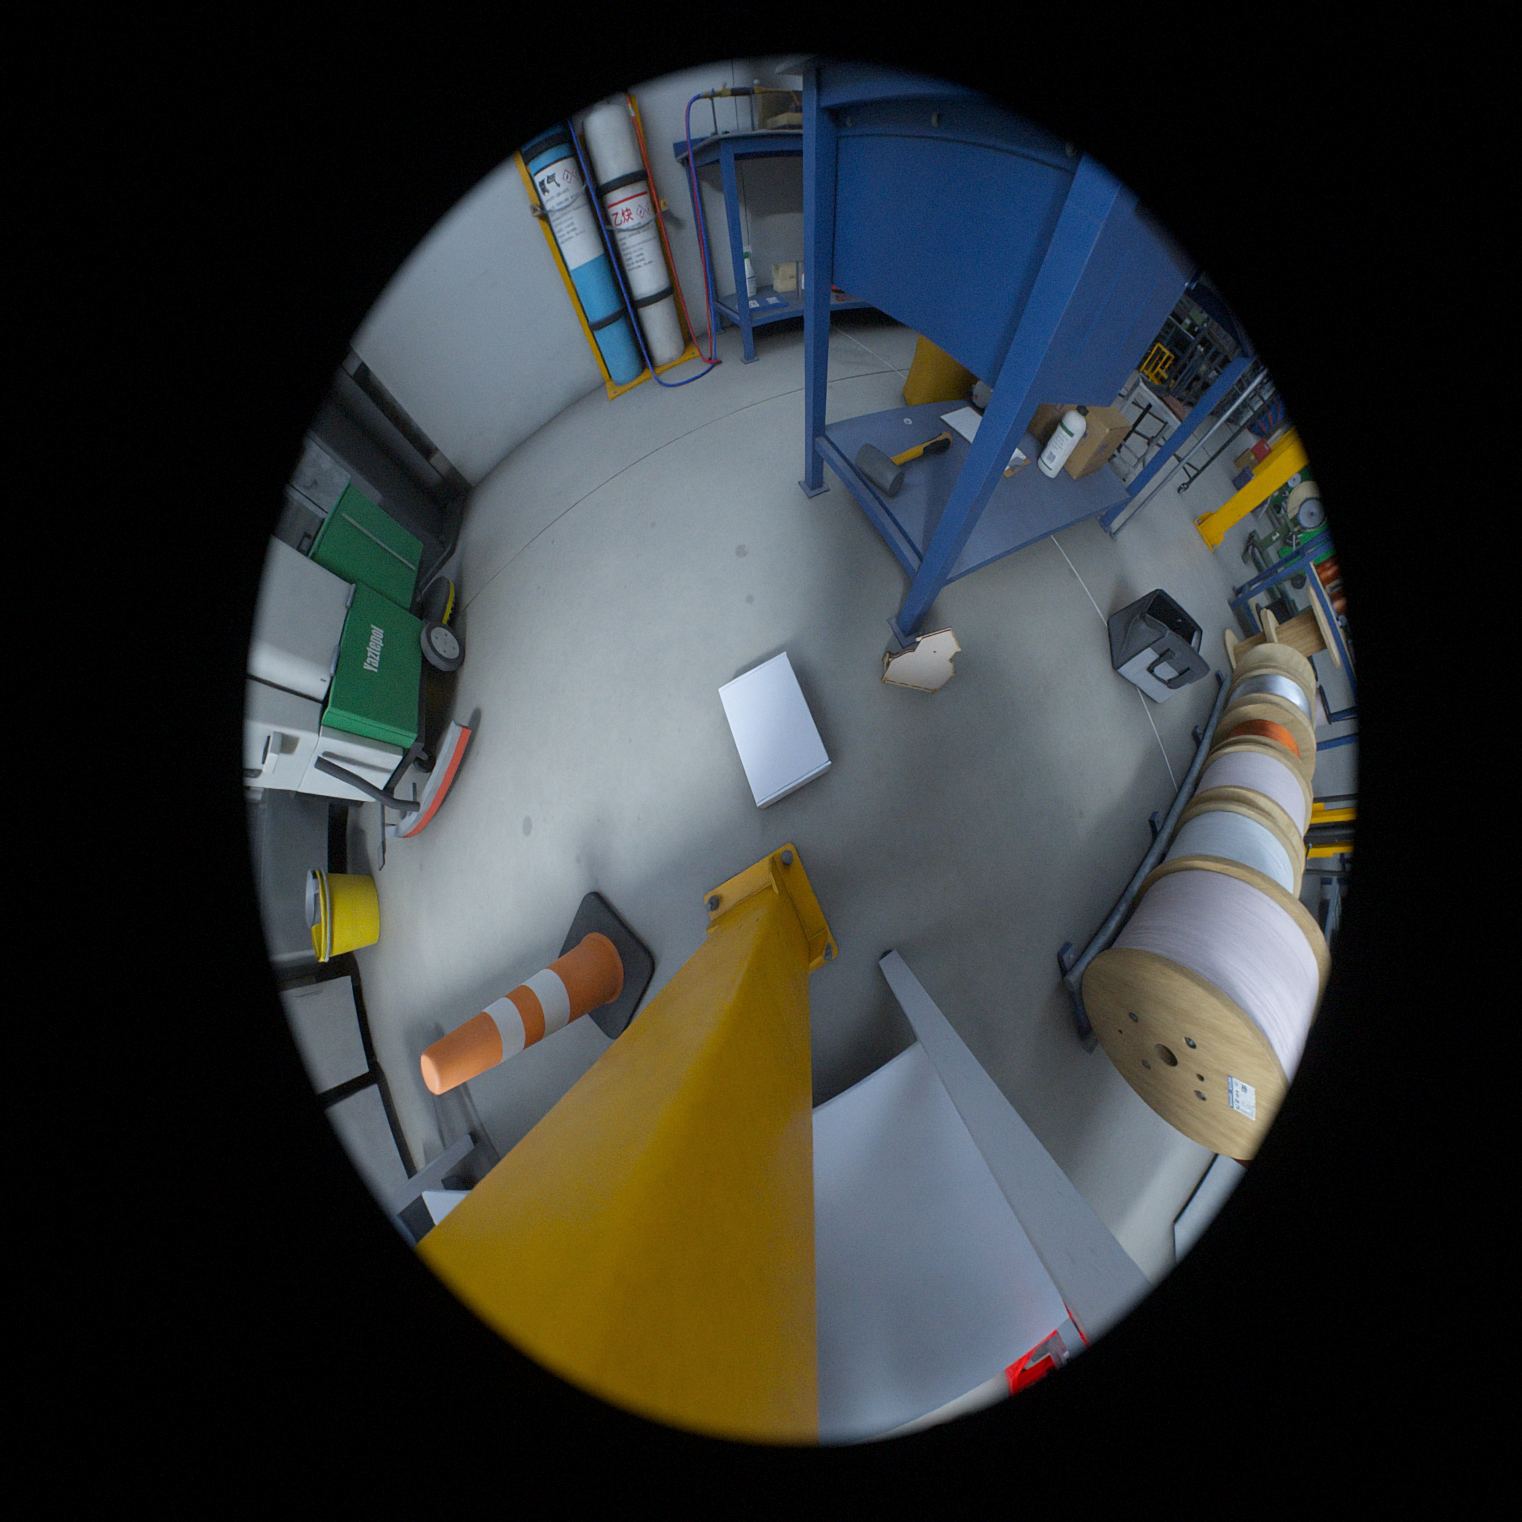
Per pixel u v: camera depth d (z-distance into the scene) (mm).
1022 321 170
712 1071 121
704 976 256
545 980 403
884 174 166
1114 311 148
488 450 1025
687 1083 107
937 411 749
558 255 544
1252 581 735
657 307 896
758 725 627
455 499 1055
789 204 777
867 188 196
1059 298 126
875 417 730
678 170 491
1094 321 164
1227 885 264
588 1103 107
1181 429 419
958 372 756
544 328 777
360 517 364
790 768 608
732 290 1111
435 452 819
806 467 822
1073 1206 81
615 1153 70
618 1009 568
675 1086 105
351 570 349
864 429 714
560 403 1133
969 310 233
